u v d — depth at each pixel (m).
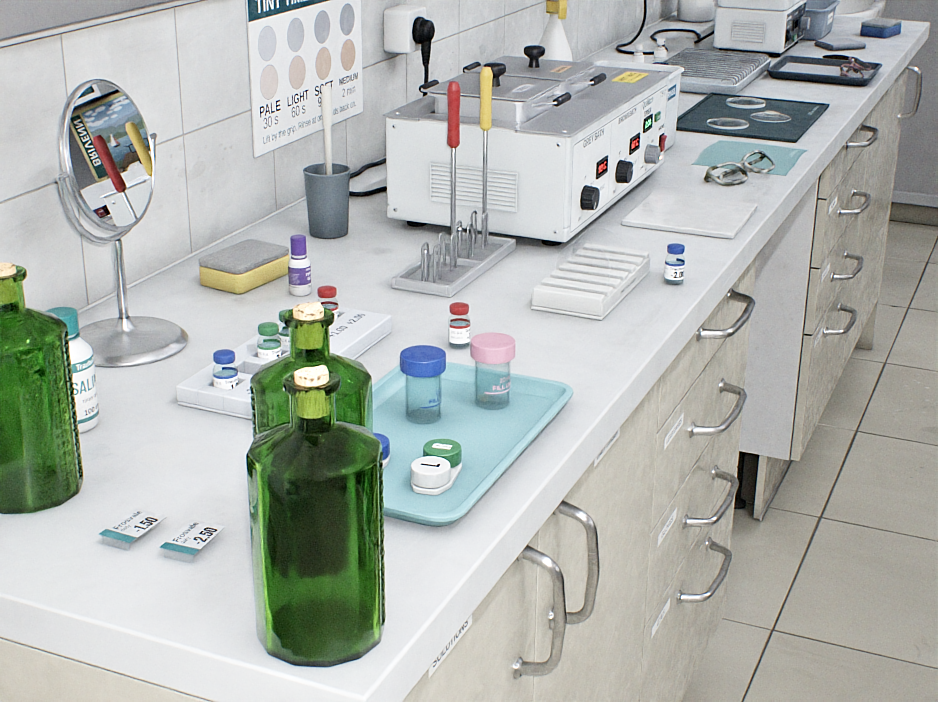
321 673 0.912
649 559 1.733
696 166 2.122
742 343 2.064
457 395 1.316
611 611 1.598
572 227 1.735
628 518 1.602
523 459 1.202
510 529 1.098
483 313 1.530
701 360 1.824
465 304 1.424
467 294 1.586
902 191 4.825
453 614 1.011
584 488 1.415
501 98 1.722
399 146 1.770
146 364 1.390
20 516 1.102
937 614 2.570
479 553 1.056
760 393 2.793
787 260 2.675
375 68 2.073
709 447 1.963
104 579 1.017
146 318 1.475
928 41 4.635
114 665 0.974
